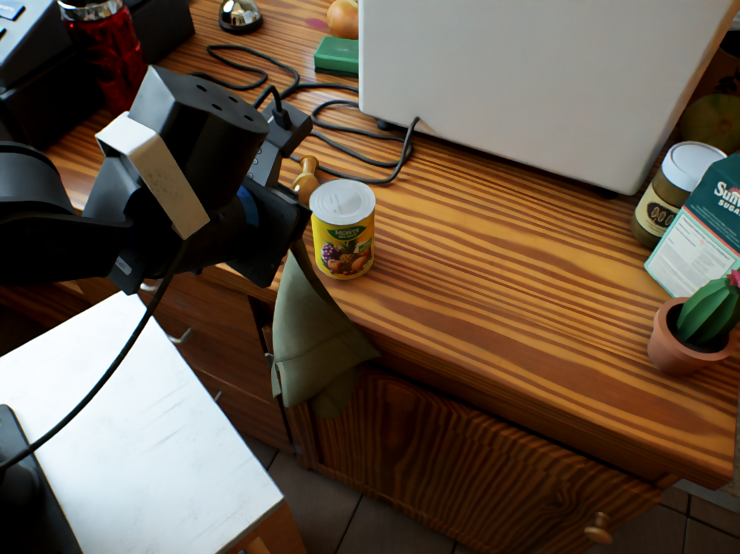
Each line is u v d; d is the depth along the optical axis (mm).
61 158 814
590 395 593
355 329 645
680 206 650
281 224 419
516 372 609
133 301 616
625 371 612
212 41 1019
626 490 697
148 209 335
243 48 997
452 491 1011
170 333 1032
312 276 583
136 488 492
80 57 743
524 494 872
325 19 1075
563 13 599
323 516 1361
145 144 291
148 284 899
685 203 609
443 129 783
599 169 720
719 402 590
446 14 657
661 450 560
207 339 968
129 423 529
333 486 1405
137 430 525
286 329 646
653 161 684
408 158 826
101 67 741
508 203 771
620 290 680
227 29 1029
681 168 629
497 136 752
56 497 486
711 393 597
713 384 603
